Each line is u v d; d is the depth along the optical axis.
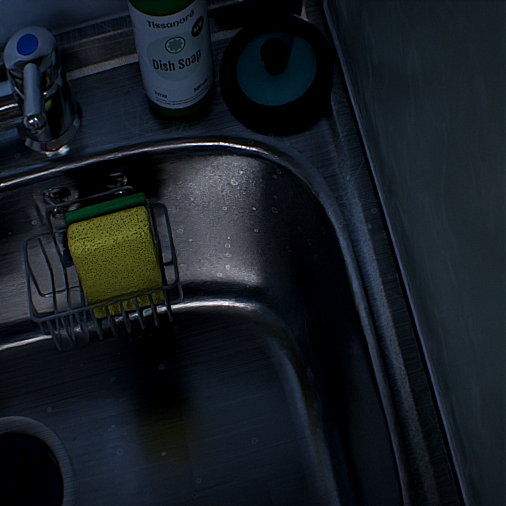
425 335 0.681
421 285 0.666
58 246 0.812
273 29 0.805
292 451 0.853
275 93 0.776
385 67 0.652
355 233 0.730
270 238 0.841
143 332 0.909
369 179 0.743
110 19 0.792
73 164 0.773
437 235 0.599
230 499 0.838
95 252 0.740
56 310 0.822
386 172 0.711
